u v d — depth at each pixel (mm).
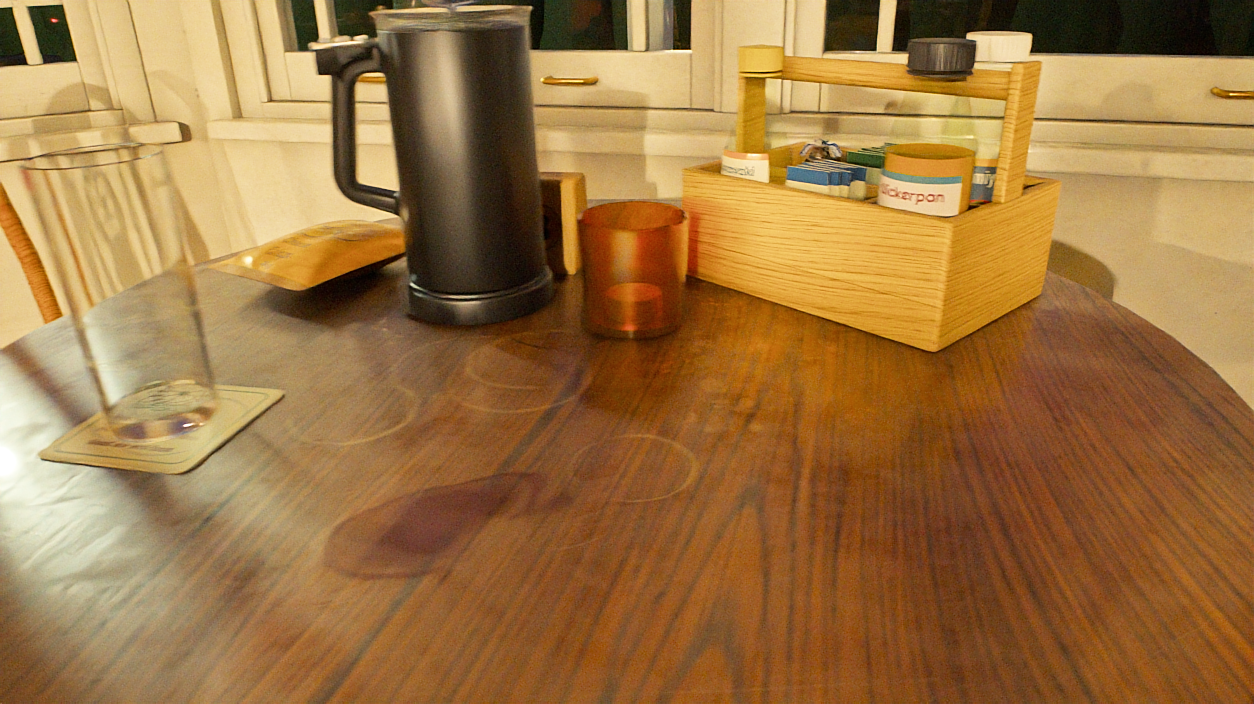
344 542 374
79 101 1350
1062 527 371
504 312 600
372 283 689
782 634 316
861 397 488
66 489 418
